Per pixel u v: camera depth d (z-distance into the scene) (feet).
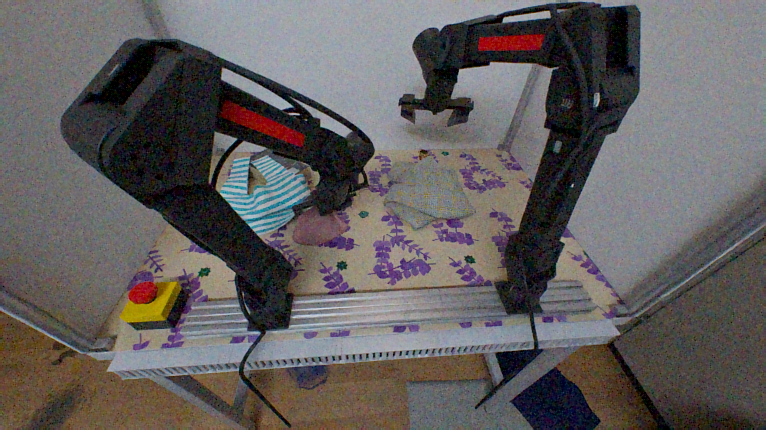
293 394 4.022
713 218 1.442
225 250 1.128
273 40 2.445
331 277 2.027
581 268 2.152
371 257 2.166
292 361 1.708
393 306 1.772
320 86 2.740
